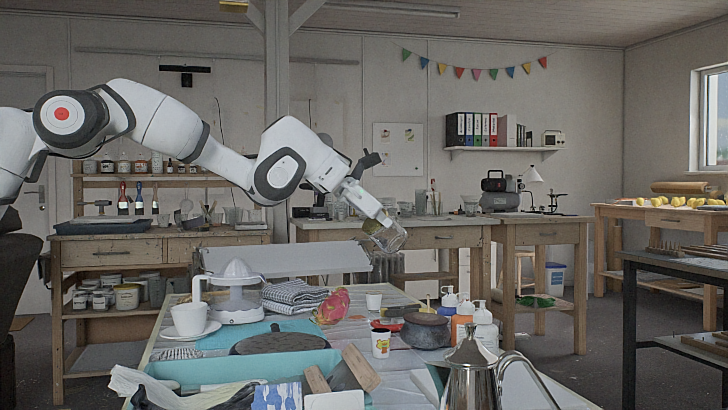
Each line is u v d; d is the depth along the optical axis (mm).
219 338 1469
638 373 3372
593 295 5601
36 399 3007
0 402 2581
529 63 5885
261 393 847
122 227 2994
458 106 5722
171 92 5035
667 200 5283
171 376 1104
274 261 2387
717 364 2303
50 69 4776
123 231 2998
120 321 3521
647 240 5887
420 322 1348
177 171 3580
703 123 5329
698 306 5109
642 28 5405
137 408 857
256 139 5232
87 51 4842
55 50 4794
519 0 4533
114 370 960
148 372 1045
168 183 3552
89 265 2944
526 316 4764
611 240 5857
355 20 5092
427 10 4653
